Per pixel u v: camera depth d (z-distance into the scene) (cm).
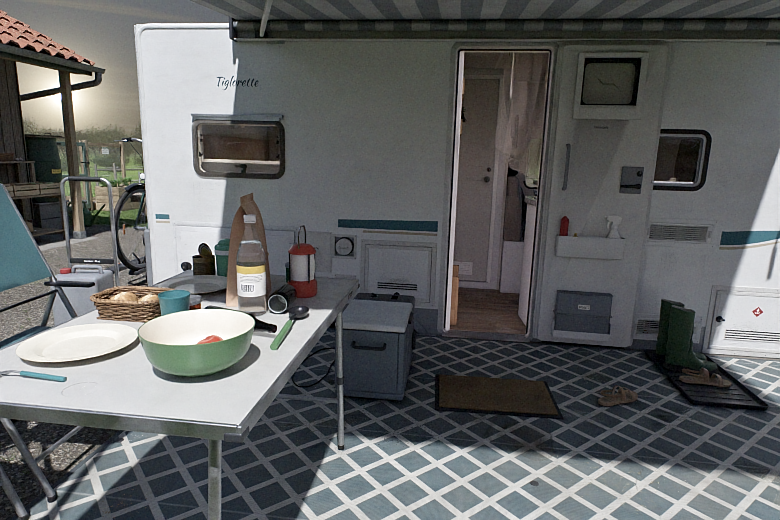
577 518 171.6
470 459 203.3
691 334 289.2
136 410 93.9
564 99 302.4
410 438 217.1
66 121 629.5
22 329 332.6
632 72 300.7
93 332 129.7
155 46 334.2
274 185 342.4
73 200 649.3
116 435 213.0
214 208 351.1
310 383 266.0
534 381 272.3
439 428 225.7
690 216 312.4
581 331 321.0
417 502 177.2
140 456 199.0
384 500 177.7
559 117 304.8
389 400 250.1
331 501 176.5
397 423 228.9
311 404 243.9
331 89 325.1
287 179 340.4
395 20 305.4
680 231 313.6
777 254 310.2
